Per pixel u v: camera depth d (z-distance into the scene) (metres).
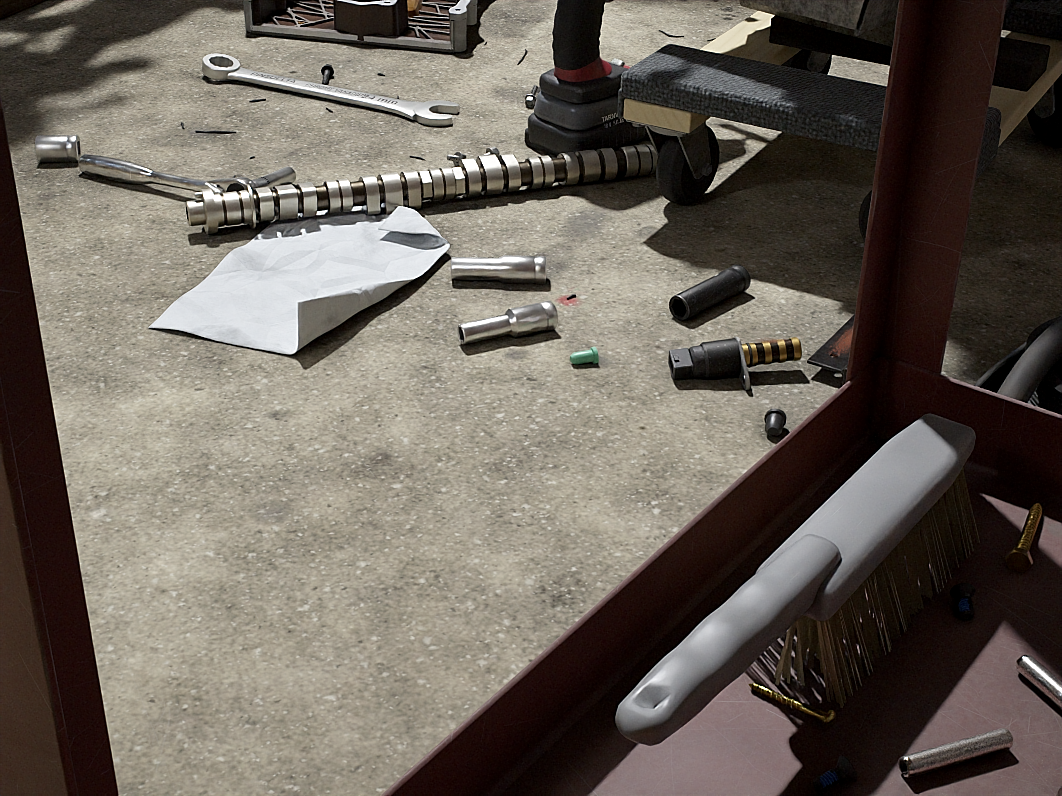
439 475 1.053
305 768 0.819
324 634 0.911
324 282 1.282
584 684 0.657
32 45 1.776
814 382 1.165
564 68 1.485
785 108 1.269
